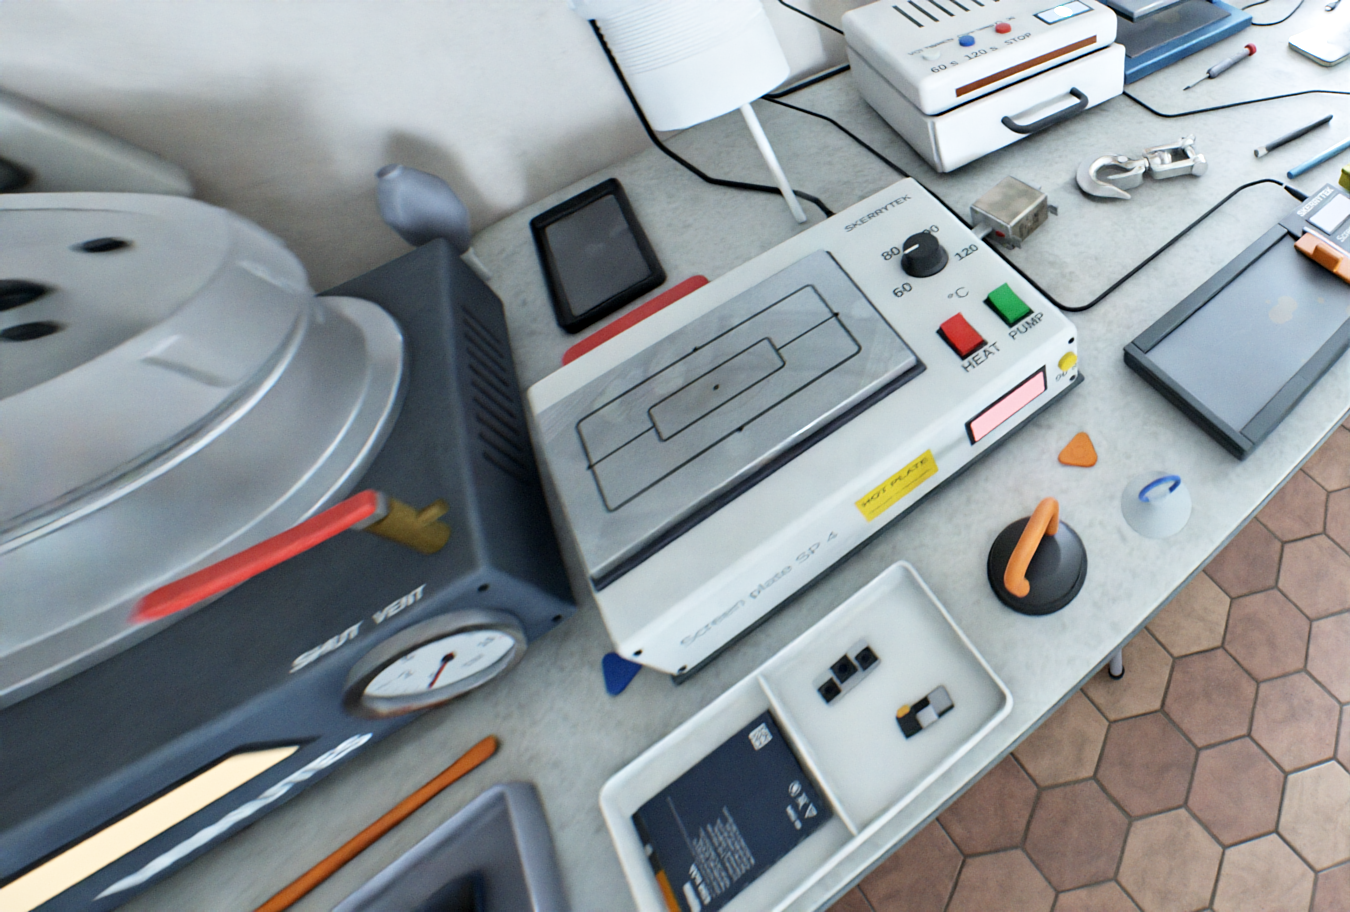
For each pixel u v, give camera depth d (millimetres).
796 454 328
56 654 218
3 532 203
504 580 265
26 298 222
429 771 265
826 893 253
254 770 227
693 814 262
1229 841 903
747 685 305
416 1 410
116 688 217
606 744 283
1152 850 893
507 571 269
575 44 518
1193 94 701
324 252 448
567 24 504
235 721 212
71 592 218
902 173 587
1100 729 1012
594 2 370
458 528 263
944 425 352
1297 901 844
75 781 201
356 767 265
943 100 536
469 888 232
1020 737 309
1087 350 472
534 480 350
